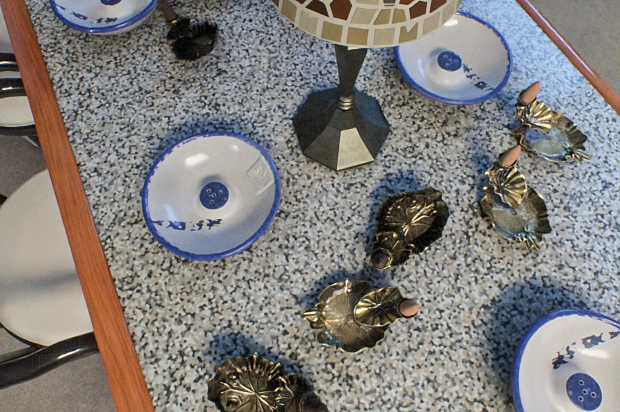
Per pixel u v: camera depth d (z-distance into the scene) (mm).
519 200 423
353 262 415
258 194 422
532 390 361
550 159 449
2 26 832
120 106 479
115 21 514
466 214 435
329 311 393
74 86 488
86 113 475
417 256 418
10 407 1292
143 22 506
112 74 495
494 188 438
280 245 420
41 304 635
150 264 411
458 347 386
